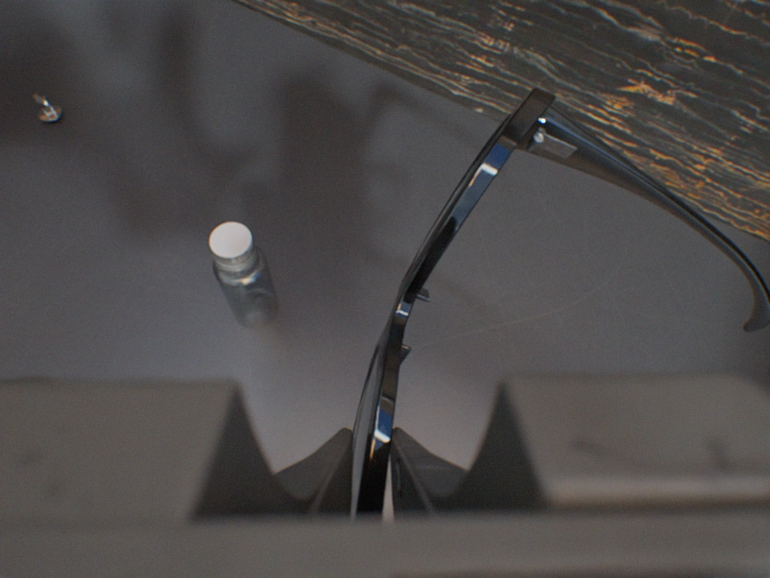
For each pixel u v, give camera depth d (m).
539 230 0.458
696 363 0.412
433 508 0.074
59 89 0.496
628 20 0.380
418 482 0.088
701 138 0.422
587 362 0.407
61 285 0.409
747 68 0.366
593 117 0.456
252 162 0.472
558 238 0.455
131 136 0.476
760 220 0.454
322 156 0.479
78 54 0.517
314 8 0.517
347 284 0.424
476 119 0.510
